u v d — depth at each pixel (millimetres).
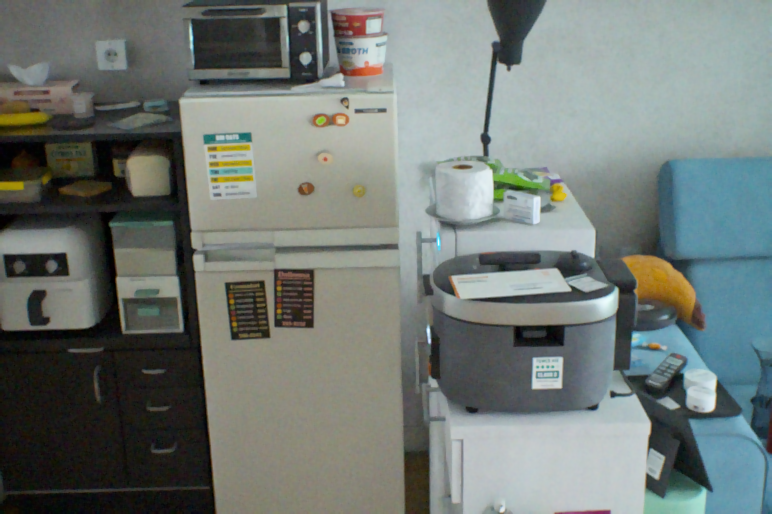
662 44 2979
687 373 2397
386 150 2535
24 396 2838
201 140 2523
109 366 2810
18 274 2745
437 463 2413
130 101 3022
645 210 3145
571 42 2975
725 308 2883
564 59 2991
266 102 2493
